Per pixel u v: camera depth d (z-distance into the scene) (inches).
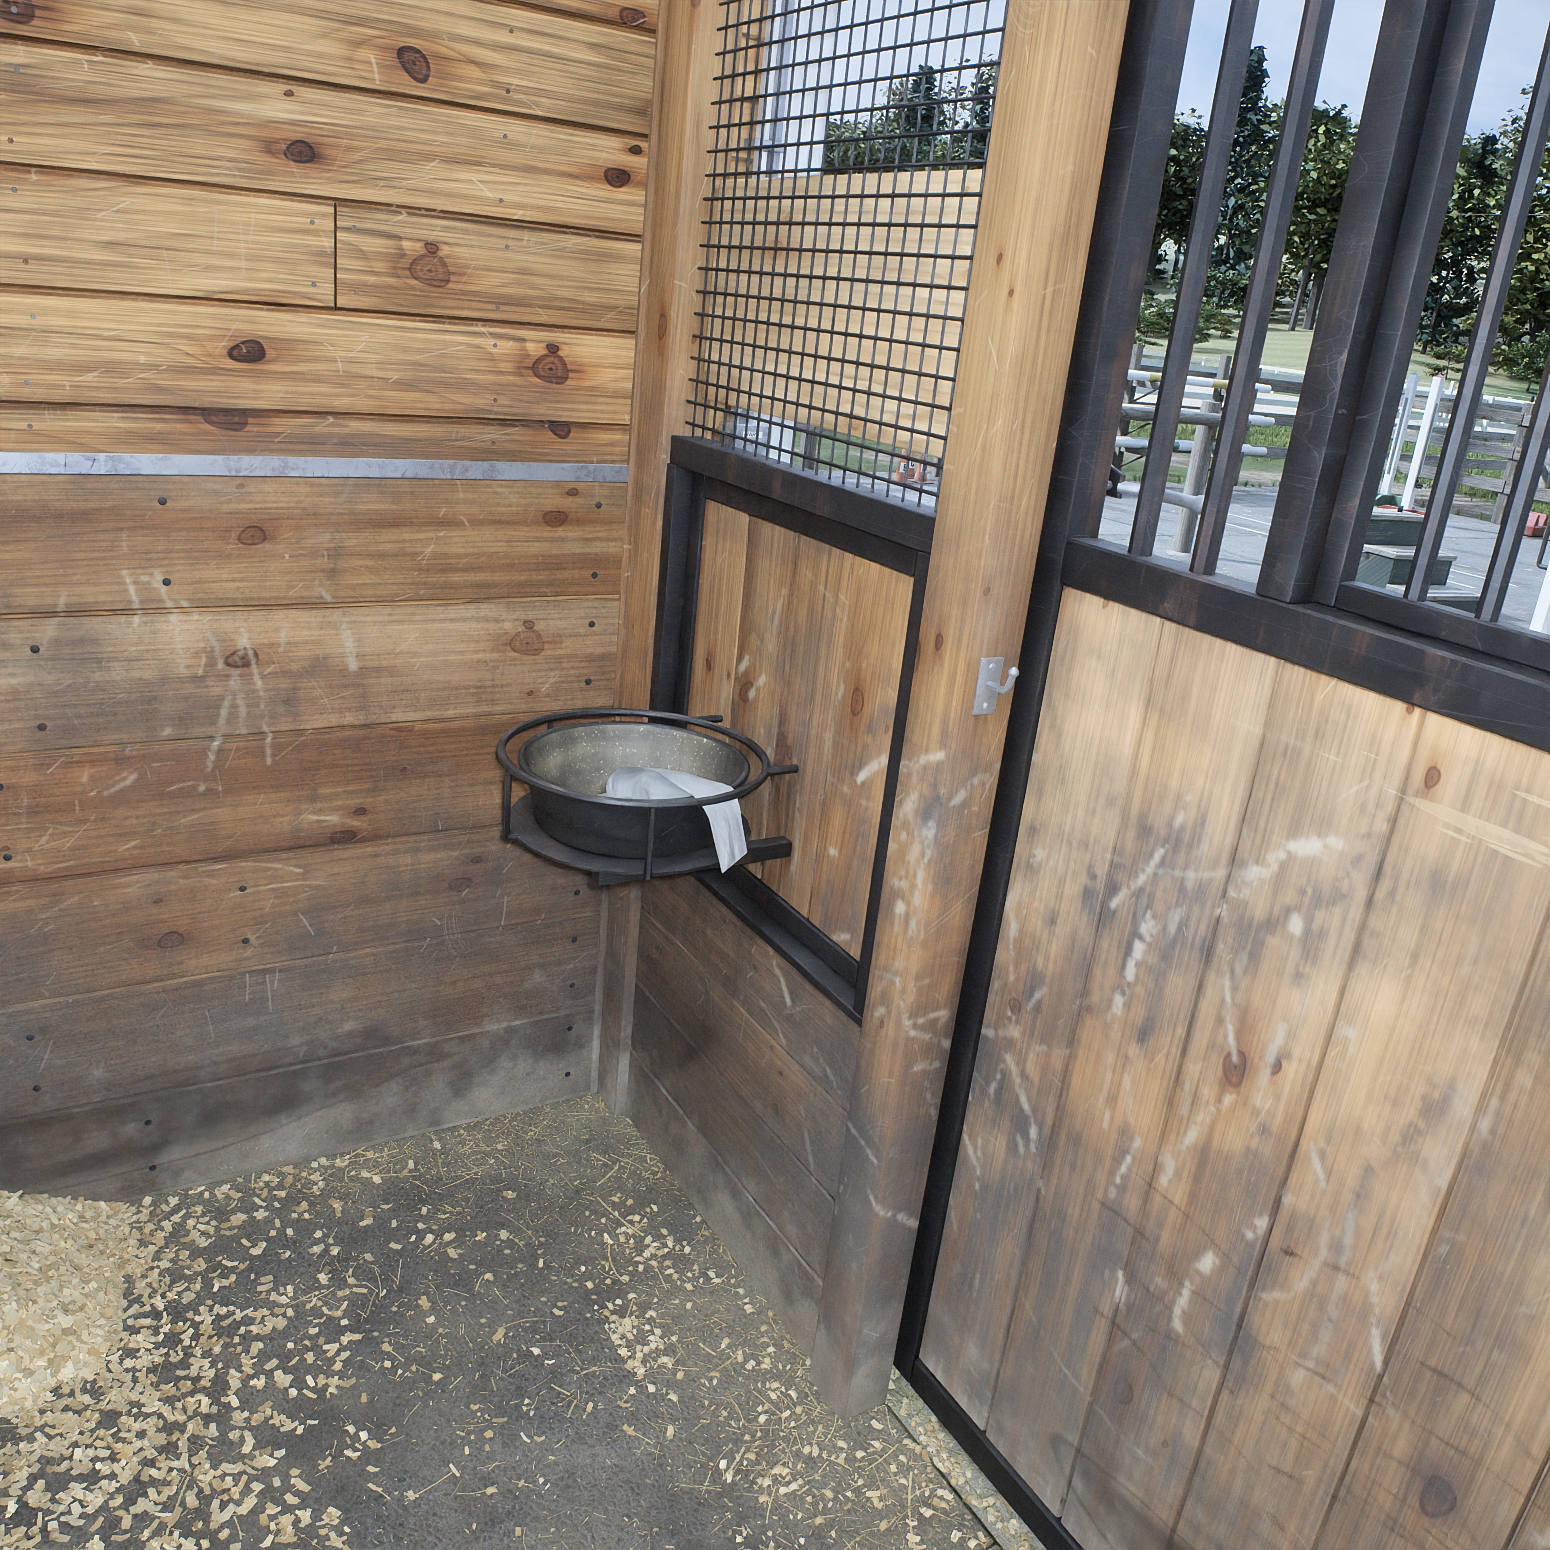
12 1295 66.85
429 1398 67.52
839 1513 63.56
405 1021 84.71
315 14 61.88
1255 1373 49.25
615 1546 60.53
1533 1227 39.12
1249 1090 48.33
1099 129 47.89
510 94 67.94
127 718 68.89
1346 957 44.19
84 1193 77.09
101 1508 59.09
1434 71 39.12
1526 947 38.63
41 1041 72.54
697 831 66.19
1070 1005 56.45
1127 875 52.76
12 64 56.31
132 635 67.55
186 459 65.84
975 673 54.43
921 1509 64.21
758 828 73.97
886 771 62.56
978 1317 64.34
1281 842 46.06
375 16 63.27
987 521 51.95
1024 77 47.52
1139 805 51.83
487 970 86.65
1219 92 45.30
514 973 87.87
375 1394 67.35
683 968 82.20
